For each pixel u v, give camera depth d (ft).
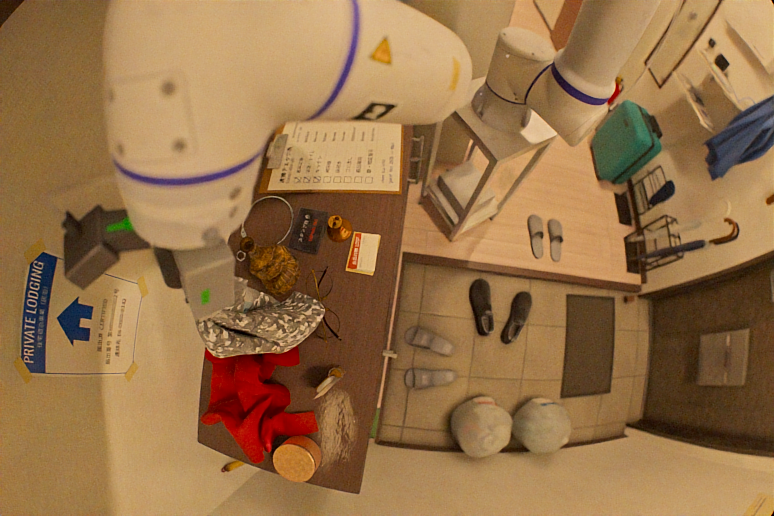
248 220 1.878
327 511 1.966
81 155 0.628
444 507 2.212
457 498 2.401
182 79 0.245
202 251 0.576
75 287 0.680
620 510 1.415
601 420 3.864
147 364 1.116
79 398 0.629
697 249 2.616
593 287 4.587
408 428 4.169
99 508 0.482
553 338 4.406
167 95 0.250
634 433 3.401
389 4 0.396
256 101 0.355
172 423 1.258
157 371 1.190
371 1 0.361
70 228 0.342
